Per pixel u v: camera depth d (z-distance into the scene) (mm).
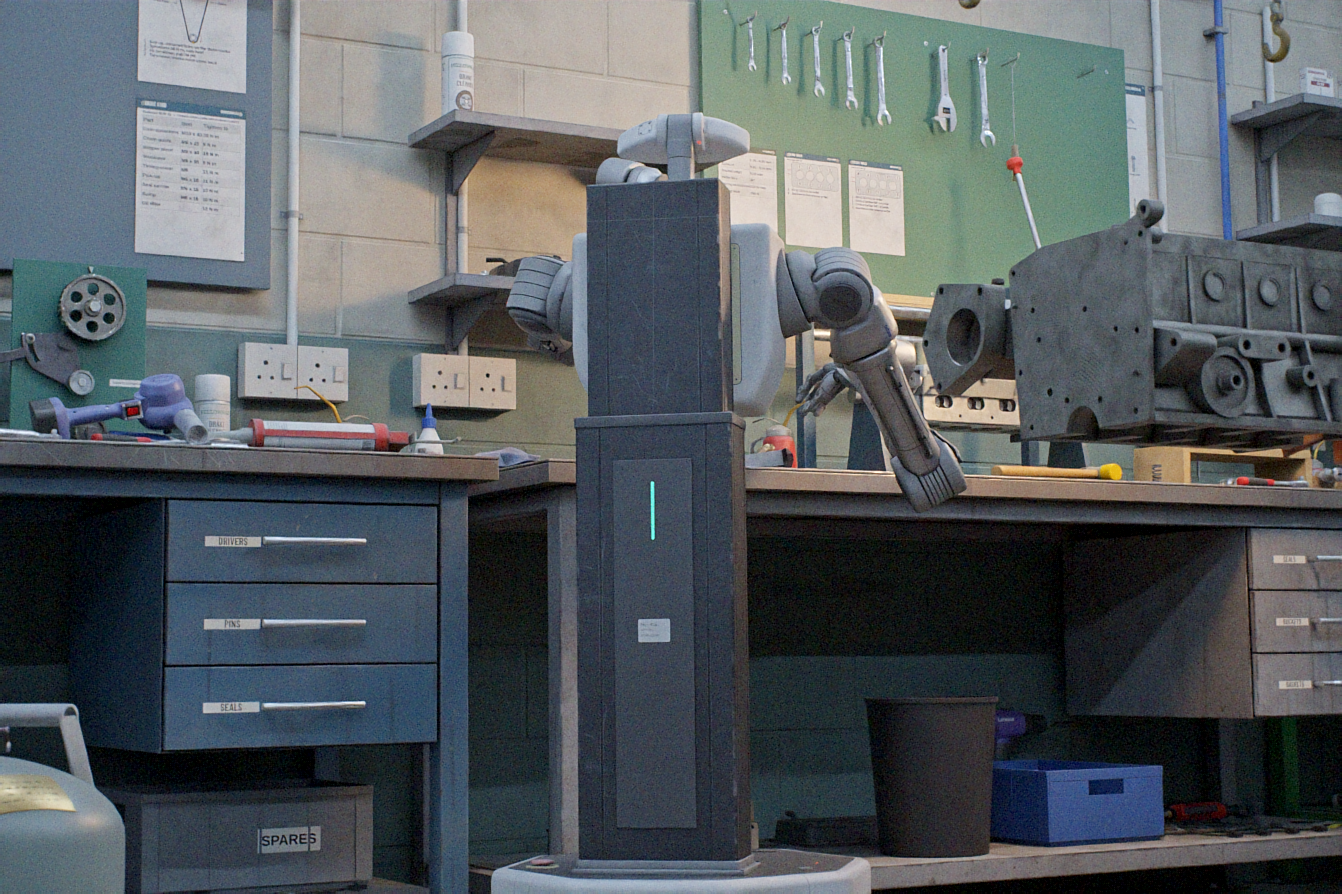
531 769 4335
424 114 4374
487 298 4195
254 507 3413
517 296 3386
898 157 4907
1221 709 4490
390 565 3514
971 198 4997
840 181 4820
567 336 3361
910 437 3416
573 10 4569
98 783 3915
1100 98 5223
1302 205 5561
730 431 3065
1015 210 5057
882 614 4789
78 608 3798
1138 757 5102
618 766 3042
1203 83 5439
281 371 4120
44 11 3984
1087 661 4868
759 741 4601
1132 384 2225
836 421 4784
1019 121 5092
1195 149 5399
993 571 4951
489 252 4415
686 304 3113
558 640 3656
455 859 3515
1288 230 5293
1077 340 2305
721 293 3110
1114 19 5313
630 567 3070
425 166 4363
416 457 3515
